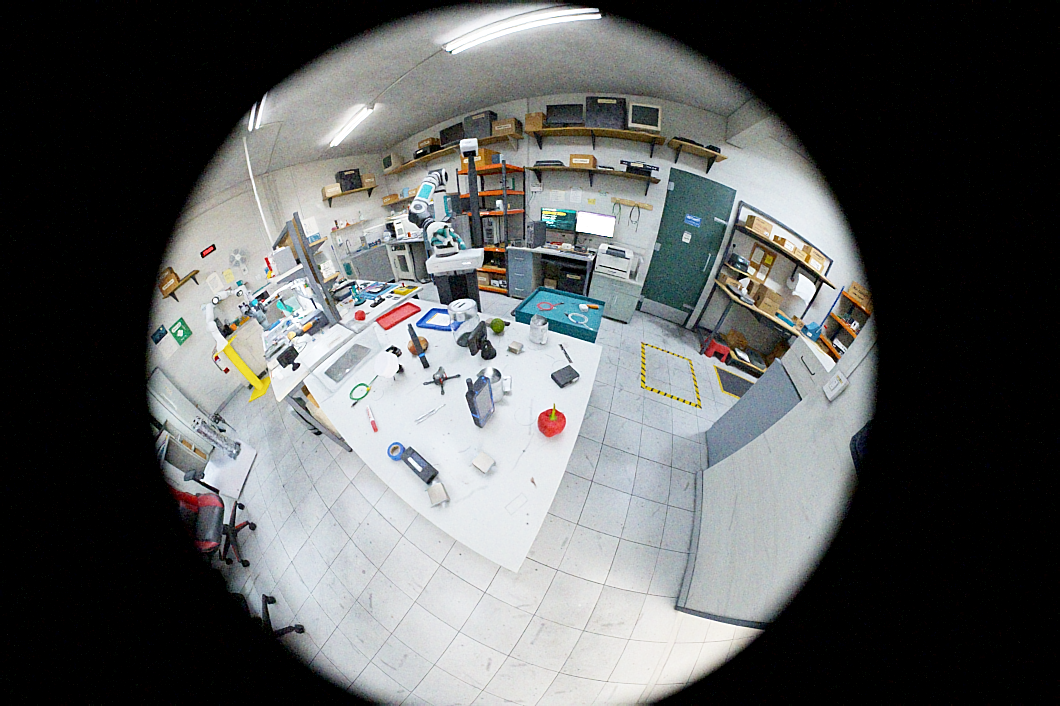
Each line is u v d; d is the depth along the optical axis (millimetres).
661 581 612
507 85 1006
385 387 735
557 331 1059
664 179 1415
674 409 1490
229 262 1057
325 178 1842
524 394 706
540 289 1342
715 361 1911
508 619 580
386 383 750
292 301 1477
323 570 596
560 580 736
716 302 1955
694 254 1787
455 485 486
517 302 2851
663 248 1976
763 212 890
